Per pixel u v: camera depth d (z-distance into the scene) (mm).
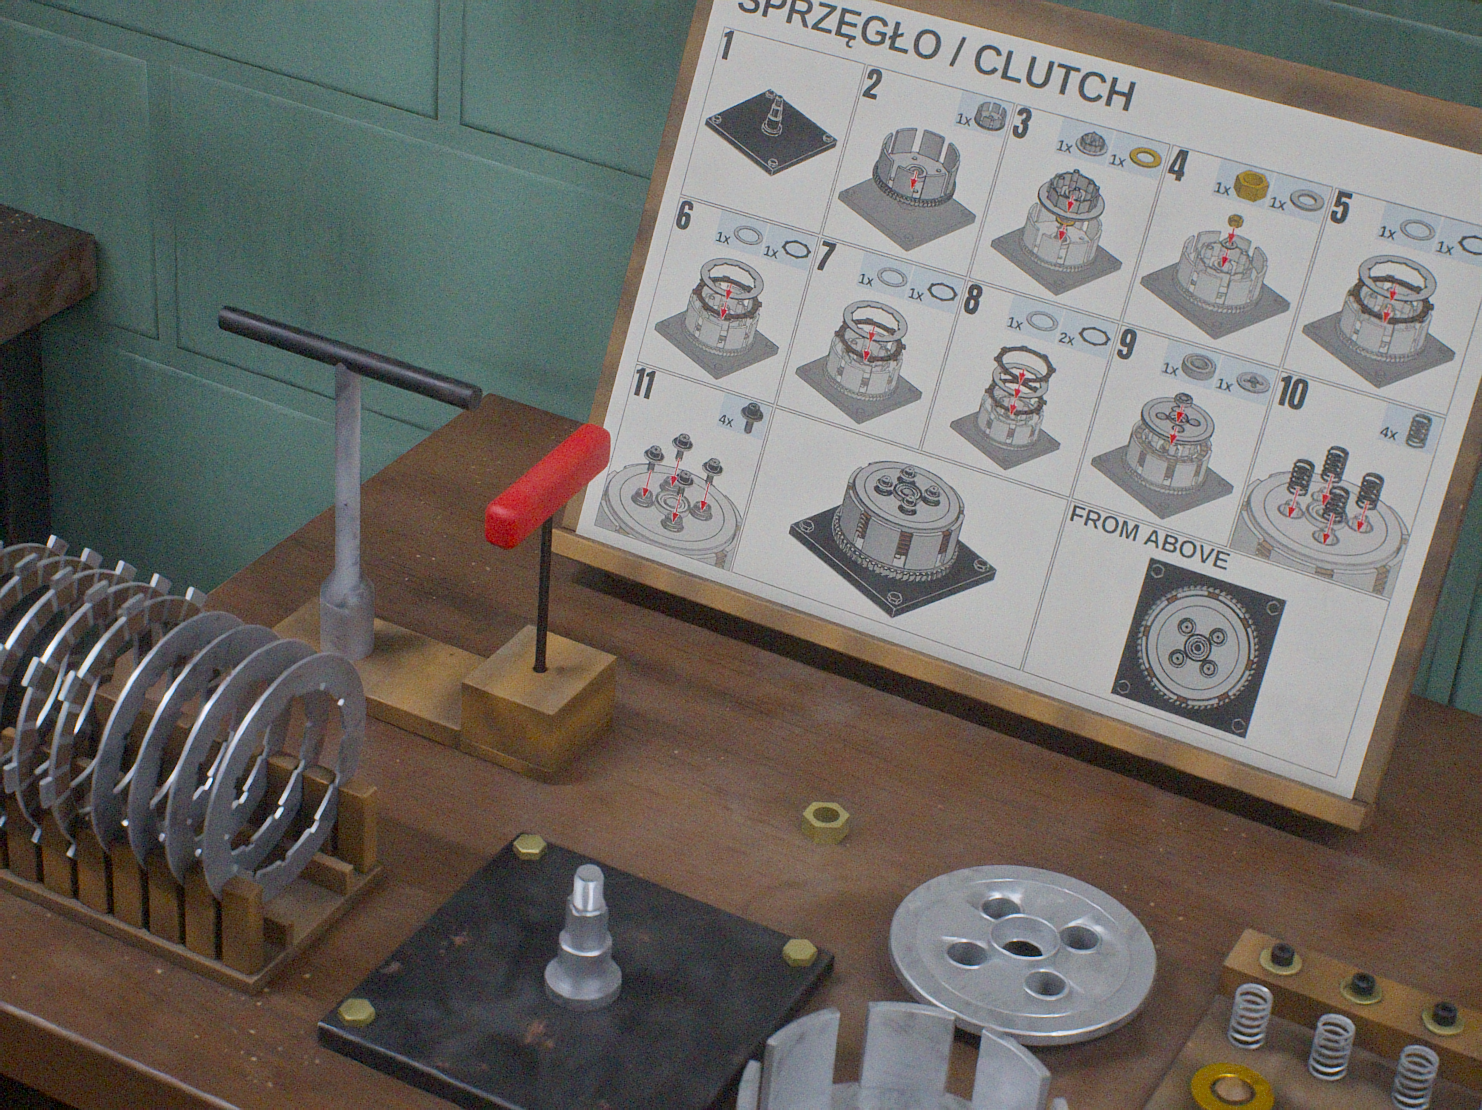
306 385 1790
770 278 1482
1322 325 1372
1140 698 1414
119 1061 1205
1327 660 1377
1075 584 1425
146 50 1737
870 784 1407
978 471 1442
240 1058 1209
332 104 1688
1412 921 1345
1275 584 1386
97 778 1220
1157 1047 1257
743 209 1486
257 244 1760
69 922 1276
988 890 1311
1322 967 1273
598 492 1526
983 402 1440
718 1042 1221
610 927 1281
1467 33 1354
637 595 1537
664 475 1510
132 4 1726
